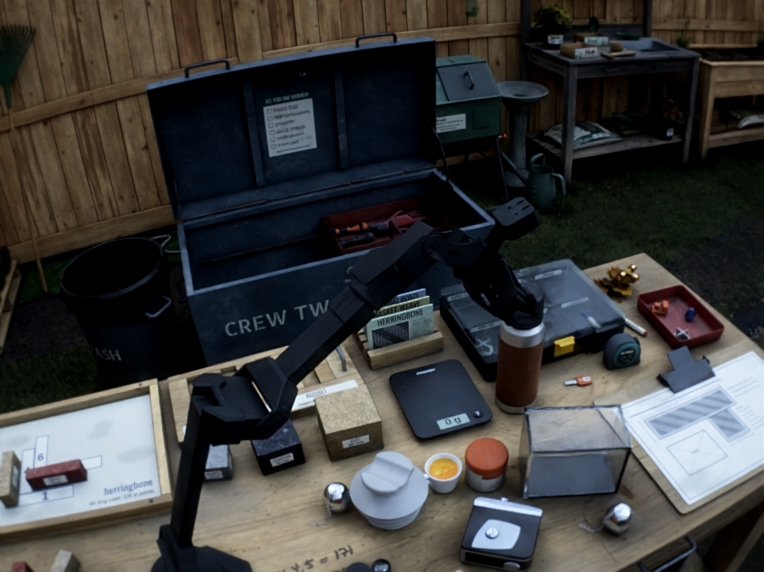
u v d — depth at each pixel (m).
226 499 1.081
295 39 3.507
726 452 1.062
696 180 4.041
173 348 2.521
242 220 2.765
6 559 0.929
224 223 2.741
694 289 2.961
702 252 3.251
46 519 0.983
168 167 2.534
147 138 3.493
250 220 2.779
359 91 2.760
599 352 1.363
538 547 0.957
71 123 3.268
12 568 0.914
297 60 2.552
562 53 3.572
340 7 3.493
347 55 2.628
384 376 1.349
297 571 0.948
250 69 2.504
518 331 1.124
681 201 3.776
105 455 1.156
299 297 2.345
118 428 1.222
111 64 3.187
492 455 1.047
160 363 2.465
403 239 0.770
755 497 1.112
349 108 2.793
